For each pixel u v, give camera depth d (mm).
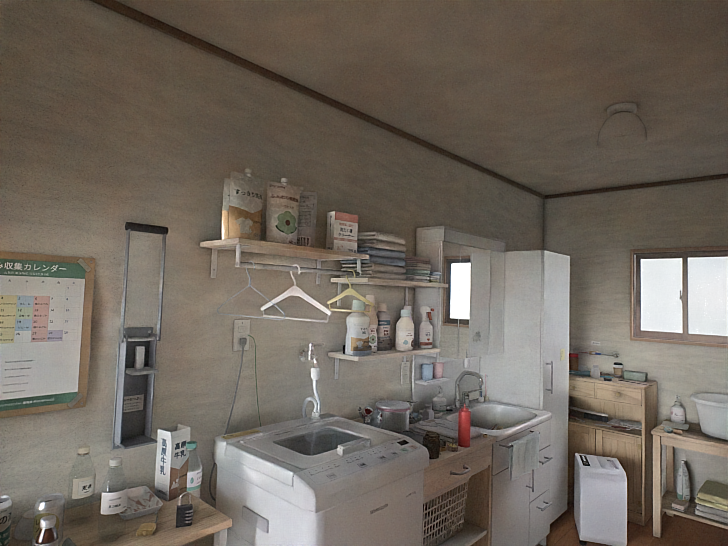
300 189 1960
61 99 1427
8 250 1326
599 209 3826
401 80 2028
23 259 1345
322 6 1526
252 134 1927
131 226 1521
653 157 2965
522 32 1635
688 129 2478
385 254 2194
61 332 1411
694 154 2880
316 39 1725
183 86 1712
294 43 1757
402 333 2398
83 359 1455
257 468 1499
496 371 3164
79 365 1446
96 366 1488
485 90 2097
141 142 1600
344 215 2035
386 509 1543
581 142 2733
